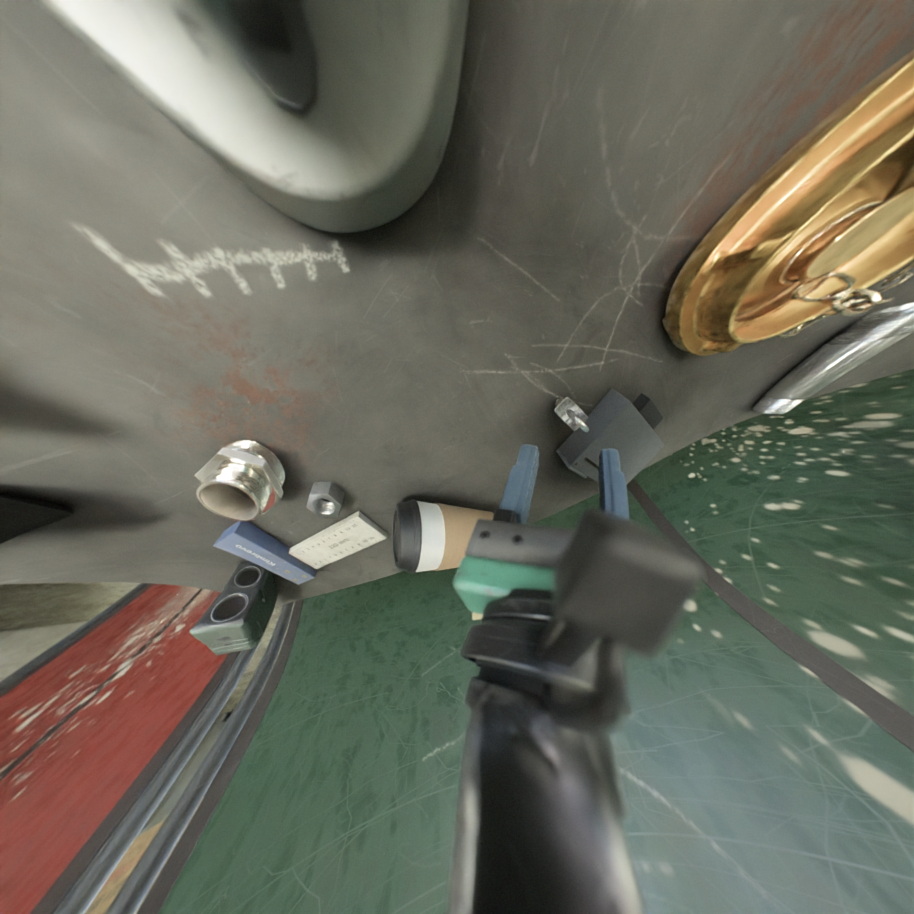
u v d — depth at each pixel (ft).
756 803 0.703
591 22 0.325
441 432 0.680
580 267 0.466
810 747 0.727
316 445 0.635
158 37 0.218
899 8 0.396
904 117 0.361
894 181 0.426
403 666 1.231
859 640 0.808
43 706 2.182
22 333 0.417
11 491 0.577
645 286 0.505
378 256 0.406
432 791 0.882
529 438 0.739
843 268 0.469
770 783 0.711
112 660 2.260
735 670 0.806
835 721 0.742
